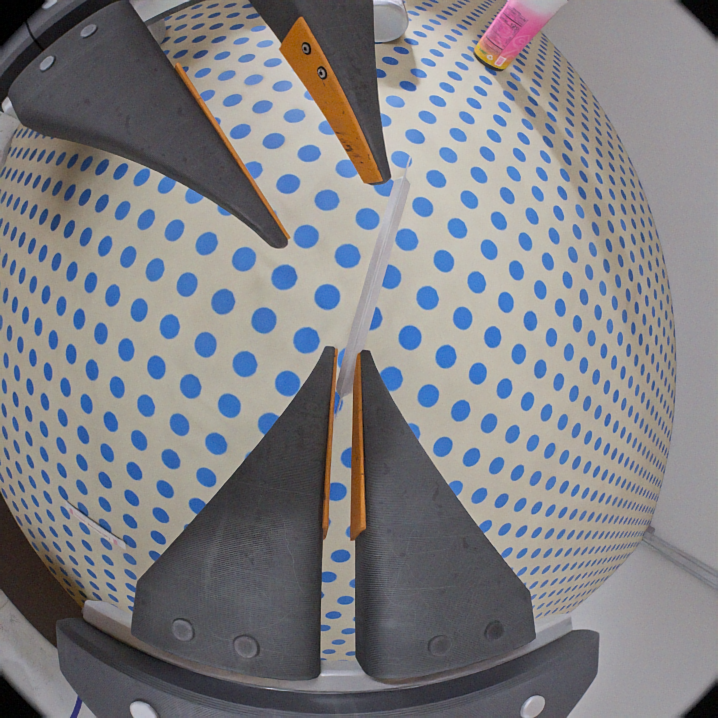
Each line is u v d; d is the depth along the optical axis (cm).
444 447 23.8
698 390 28.0
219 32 14.4
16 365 14.7
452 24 19.0
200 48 14.5
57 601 27.9
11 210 11.5
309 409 7.1
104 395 18.0
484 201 22.3
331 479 22.3
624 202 26.6
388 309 21.7
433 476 6.1
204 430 20.1
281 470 5.6
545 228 23.8
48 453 16.5
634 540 39.5
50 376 16.3
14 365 14.6
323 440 6.6
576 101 23.8
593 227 25.3
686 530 27.3
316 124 18.9
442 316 22.5
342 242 20.6
